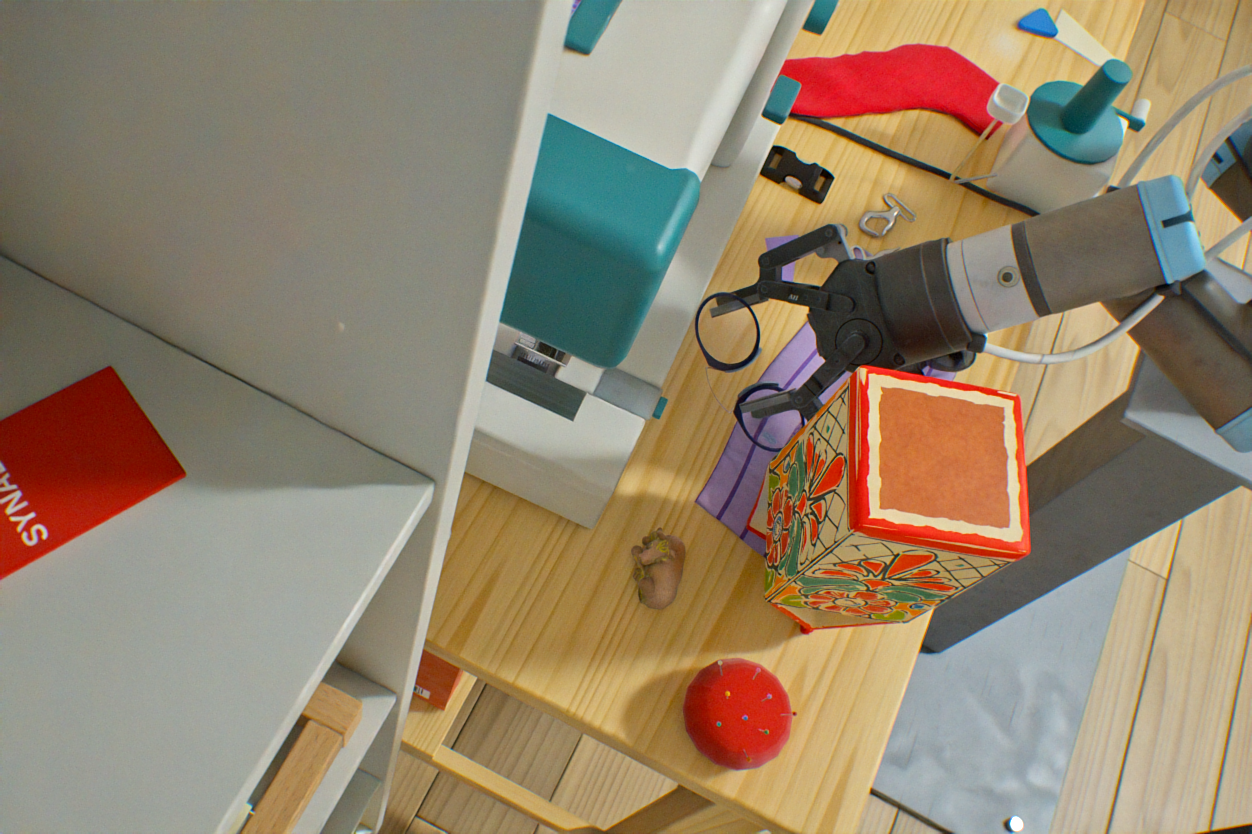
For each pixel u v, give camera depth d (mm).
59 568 382
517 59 229
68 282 421
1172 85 2307
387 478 418
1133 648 1750
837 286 791
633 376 834
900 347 761
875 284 762
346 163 283
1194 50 2365
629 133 649
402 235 298
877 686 856
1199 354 755
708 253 890
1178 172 2205
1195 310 756
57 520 385
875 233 1033
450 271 302
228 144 299
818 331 801
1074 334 1987
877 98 1102
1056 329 1984
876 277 762
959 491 674
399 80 249
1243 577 1842
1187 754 1692
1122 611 1773
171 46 276
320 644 388
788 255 801
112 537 390
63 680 368
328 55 253
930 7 1181
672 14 694
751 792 805
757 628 858
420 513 424
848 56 1119
